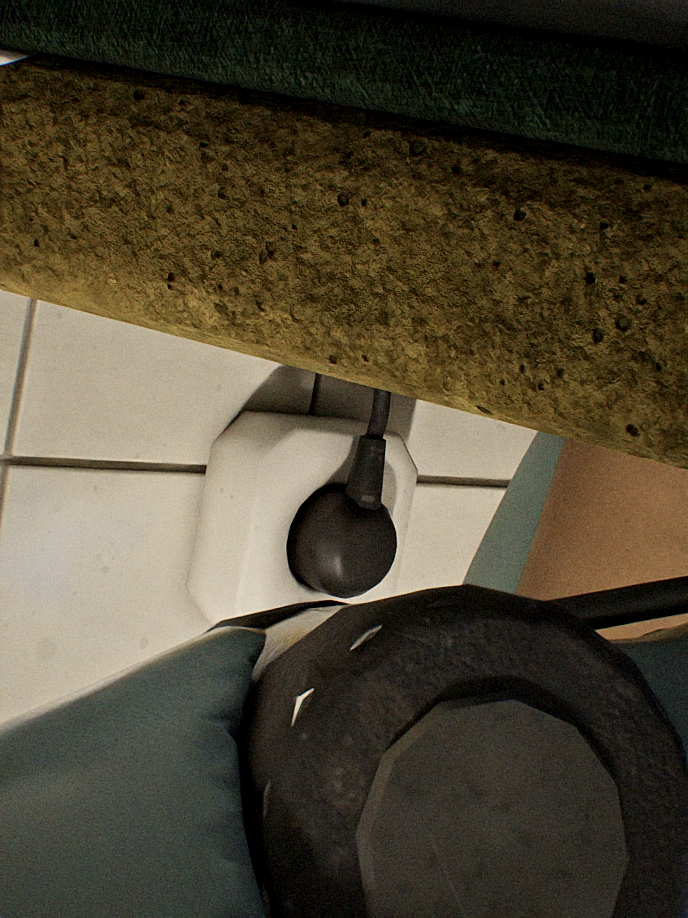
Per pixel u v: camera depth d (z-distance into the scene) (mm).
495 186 169
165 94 189
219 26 184
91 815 91
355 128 178
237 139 183
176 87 190
